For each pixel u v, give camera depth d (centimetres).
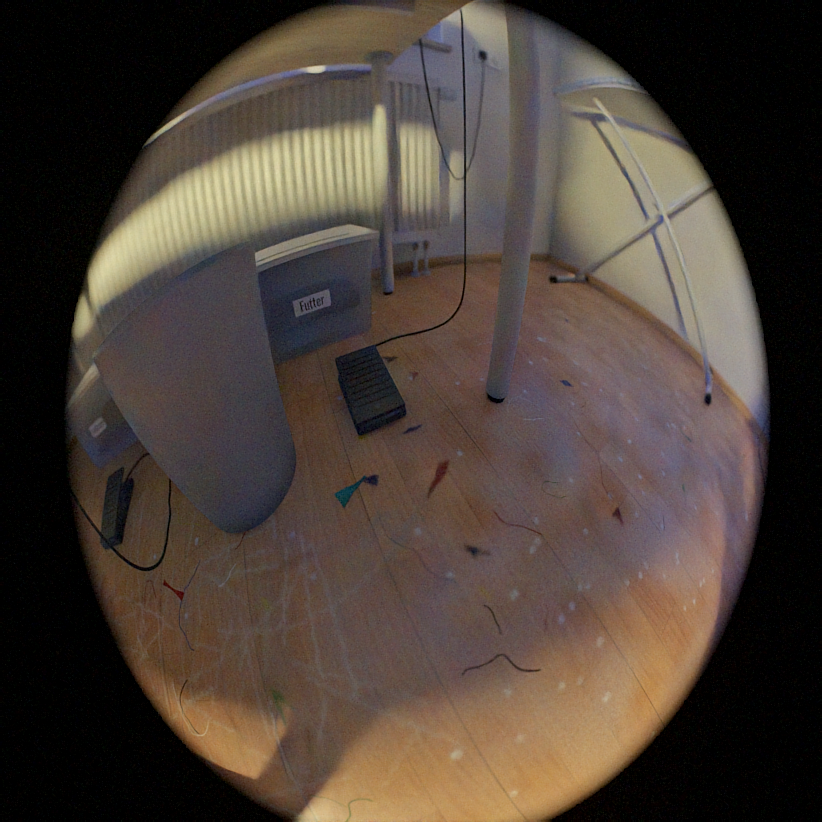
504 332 37.8
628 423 41.8
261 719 14.2
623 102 34.9
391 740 15.1
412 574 27.2
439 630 22.9
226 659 17.7
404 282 92.7
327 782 10.9
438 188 77.8
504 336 38.1
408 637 22.5
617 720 11.6
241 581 24.7
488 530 30.5
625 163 63.8
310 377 52.9
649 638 16.7
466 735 15.2
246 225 54.7
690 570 19.8
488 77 60.8
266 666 18.6
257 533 29.5
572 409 44.8
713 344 54.7
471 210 99.8
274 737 13.2
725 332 46.3
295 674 18.7
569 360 56.7
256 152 43.8
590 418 43.1
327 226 68.6
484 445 39.7
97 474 30.3
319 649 21.0
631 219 76.5
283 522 31.0
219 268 15.7
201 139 30.7
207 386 18.0
